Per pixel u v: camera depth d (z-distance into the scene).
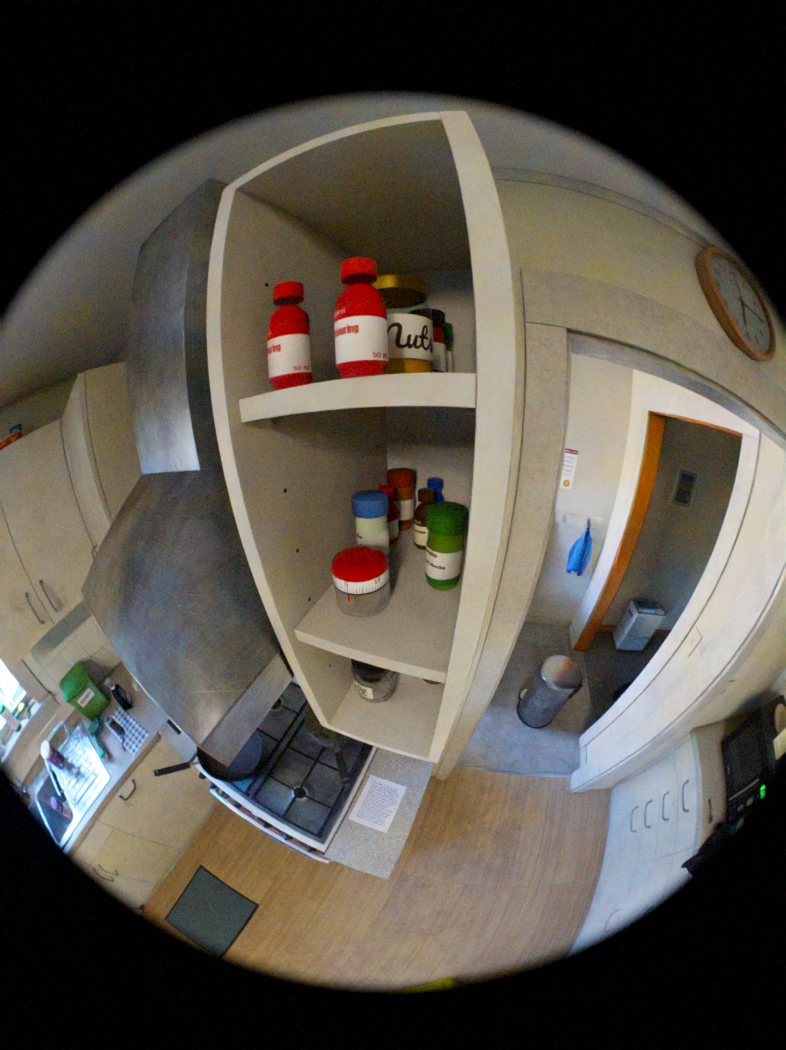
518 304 0.285
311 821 0.527
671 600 1.711
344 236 0.181
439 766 1.161
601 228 0.133
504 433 0.114
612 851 0.417
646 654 1.763
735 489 0.425
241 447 0.182
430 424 0.414
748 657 0.284
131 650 0.239
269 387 0.193
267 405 0.161
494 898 0.469
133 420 0.340
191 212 0.109
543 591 2.217
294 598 0.275
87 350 0.398
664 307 0.160
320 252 0.181
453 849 0.835
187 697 0.195
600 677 1.717
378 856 0.430
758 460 0.278
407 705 0.411
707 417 0.534
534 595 2.269
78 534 0.585
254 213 0.090
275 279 0.152
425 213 0.138
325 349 0.248
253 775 0.643
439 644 0.255
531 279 0.243
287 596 0.264
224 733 0.203
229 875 0.513
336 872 0.707
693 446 1.139
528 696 1.507
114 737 0.564
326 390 0.144
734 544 0.442
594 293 0.213
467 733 0.837
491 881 0.588
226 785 0.583
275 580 0.244
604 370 1.257
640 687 0.888
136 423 0.340
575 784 0.982
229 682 0.232
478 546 0.146
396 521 0.412
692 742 0.437
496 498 0.130
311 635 0.270
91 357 0.468
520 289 0.269
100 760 0.423
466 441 0.407
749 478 0.338
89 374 0.277
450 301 0.304
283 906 0.413
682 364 0.197
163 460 0.348
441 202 0.116
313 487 0.282
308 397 0.150
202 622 0.243
